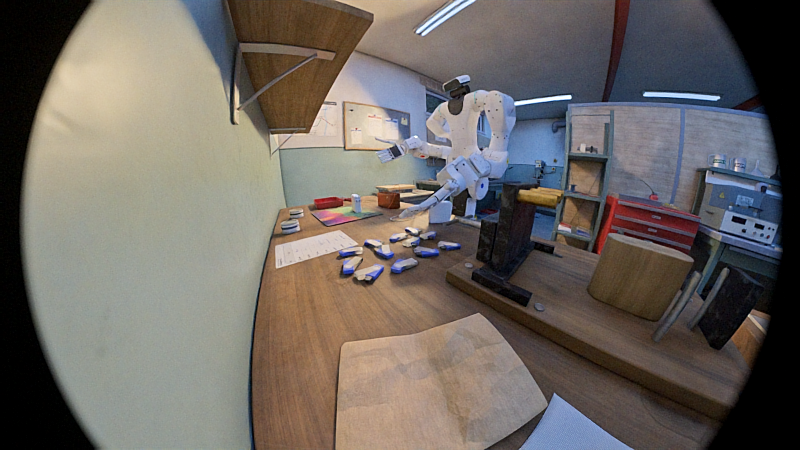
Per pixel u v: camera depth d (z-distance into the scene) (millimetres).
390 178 2317
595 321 121
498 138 663
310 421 81
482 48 1404
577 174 1346
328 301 230
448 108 786
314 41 218
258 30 149
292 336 163
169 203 70
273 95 390
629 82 932
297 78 336
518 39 1113
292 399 95
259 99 387
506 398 83
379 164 2164
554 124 3001
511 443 60
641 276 101
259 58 217
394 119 2102
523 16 799
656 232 572
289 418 79
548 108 2660
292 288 252
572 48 941
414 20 1080
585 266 227
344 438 70
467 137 777
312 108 561
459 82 668
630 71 770
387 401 98
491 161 620
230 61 154
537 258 280
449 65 1867
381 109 1955
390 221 629
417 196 1921
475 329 152
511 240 219
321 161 1726
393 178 2346
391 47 1512
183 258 79
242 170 273
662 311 74
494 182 2707
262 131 528
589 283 169
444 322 193
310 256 365
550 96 2129
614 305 128
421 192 2120
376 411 89
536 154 3716
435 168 2787
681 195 496
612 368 76
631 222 736
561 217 1583
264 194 501
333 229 552
